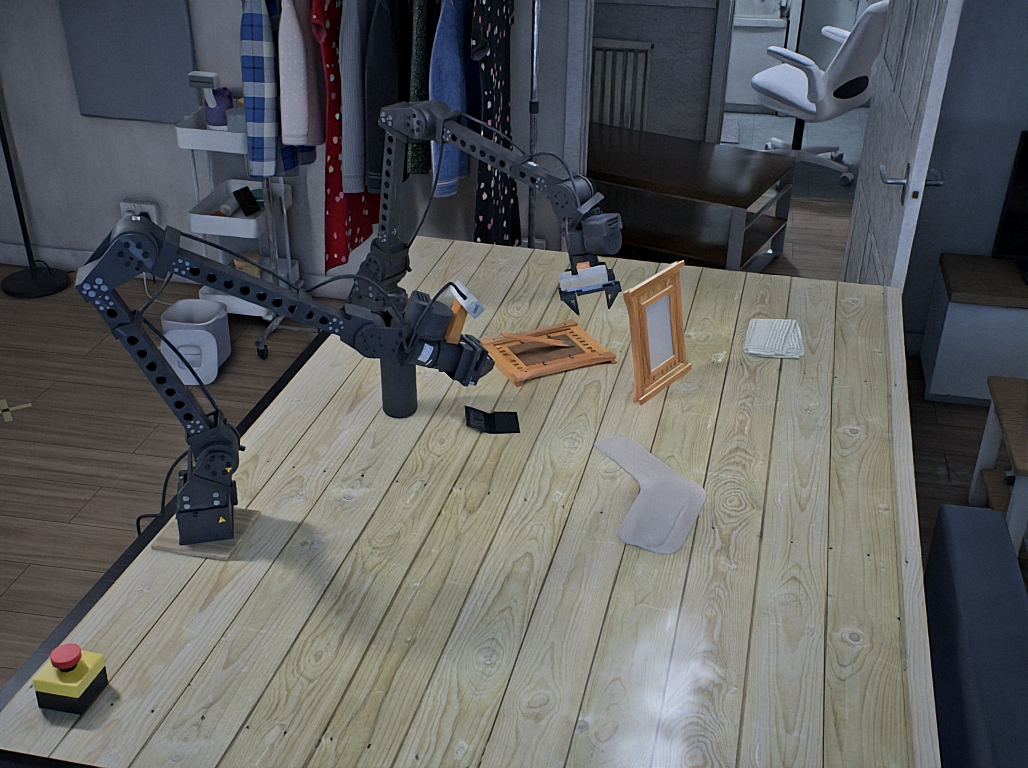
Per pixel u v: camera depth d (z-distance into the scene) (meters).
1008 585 2.392
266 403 2.483
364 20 3.707
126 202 4.810
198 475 1.986
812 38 7.124
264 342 4.517
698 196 4.764
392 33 3.669
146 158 4.737
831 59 7.160
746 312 2.889
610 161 5.056
